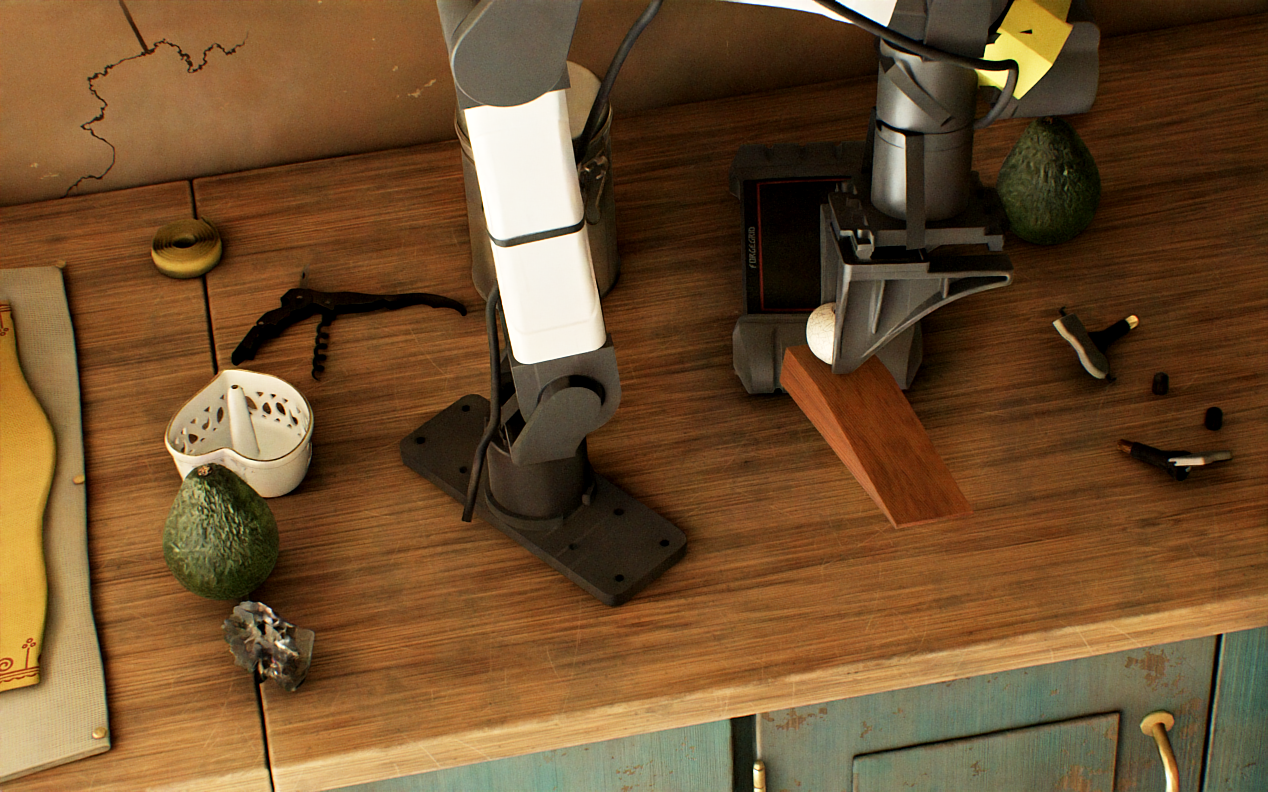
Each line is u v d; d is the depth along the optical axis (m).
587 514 1.934
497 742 1.833
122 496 1.979
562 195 1.764
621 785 1.901
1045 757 1.954
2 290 2.117
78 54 2.127
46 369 2.058
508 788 1.882
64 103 2.152
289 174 2.208
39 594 1.902
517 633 1.879
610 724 1.841
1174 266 2.096
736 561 1.915
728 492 1.959
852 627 1.871
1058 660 1.880
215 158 2.207
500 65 1.668
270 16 2.136
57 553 1.933
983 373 2.028
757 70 2.247
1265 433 1.977
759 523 1.938
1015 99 1.770
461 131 2.013
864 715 1.900
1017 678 1.904
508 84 1.677
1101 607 1.875
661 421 2.008
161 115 2.174
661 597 1.895
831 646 1.861
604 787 1.899
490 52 1.661
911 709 1.905
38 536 1.936
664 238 2.140
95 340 2.088
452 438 1.989
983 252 2.115
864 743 1.918
